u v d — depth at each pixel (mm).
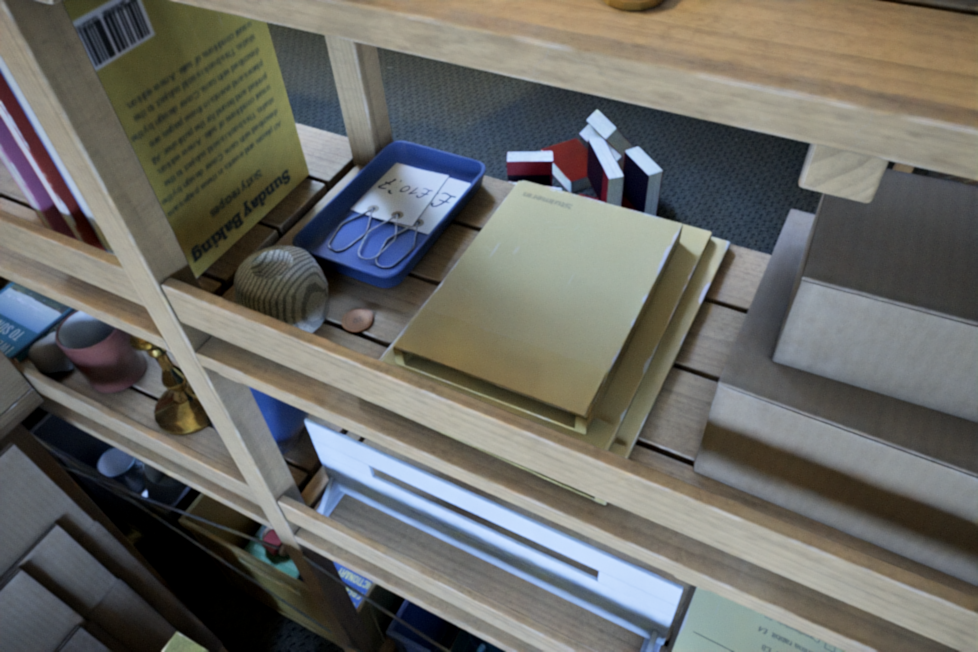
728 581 444
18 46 402
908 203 410
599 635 736
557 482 493
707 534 416
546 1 268
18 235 599
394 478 868
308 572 908
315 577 911
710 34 246
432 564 794
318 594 965
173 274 544
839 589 391
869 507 432
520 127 2582
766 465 452
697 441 511
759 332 443
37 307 1071
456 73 2851
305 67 2940
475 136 2558
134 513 1490
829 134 223
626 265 579
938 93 215
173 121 570
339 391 555
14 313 1065
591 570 781
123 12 504
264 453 724
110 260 555
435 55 273
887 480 409
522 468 502
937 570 442
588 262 583
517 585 774
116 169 473
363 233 669
